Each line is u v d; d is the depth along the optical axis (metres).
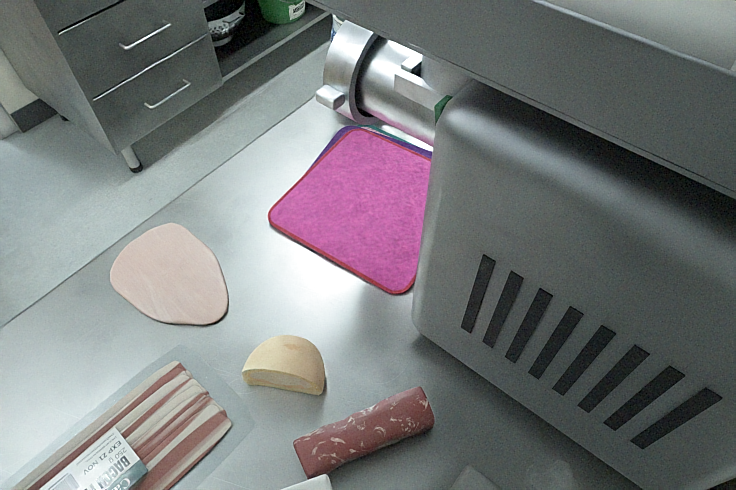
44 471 0.458
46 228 1.743
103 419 0.484
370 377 0.521
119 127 1.684
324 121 0.746
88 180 1.872
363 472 0.468
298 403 0.505
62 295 0.576
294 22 2.167
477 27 0.251
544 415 0.462
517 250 0.340
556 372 0.404
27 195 1.830
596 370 0.369
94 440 0.474
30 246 1.700
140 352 0.536
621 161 0.279
